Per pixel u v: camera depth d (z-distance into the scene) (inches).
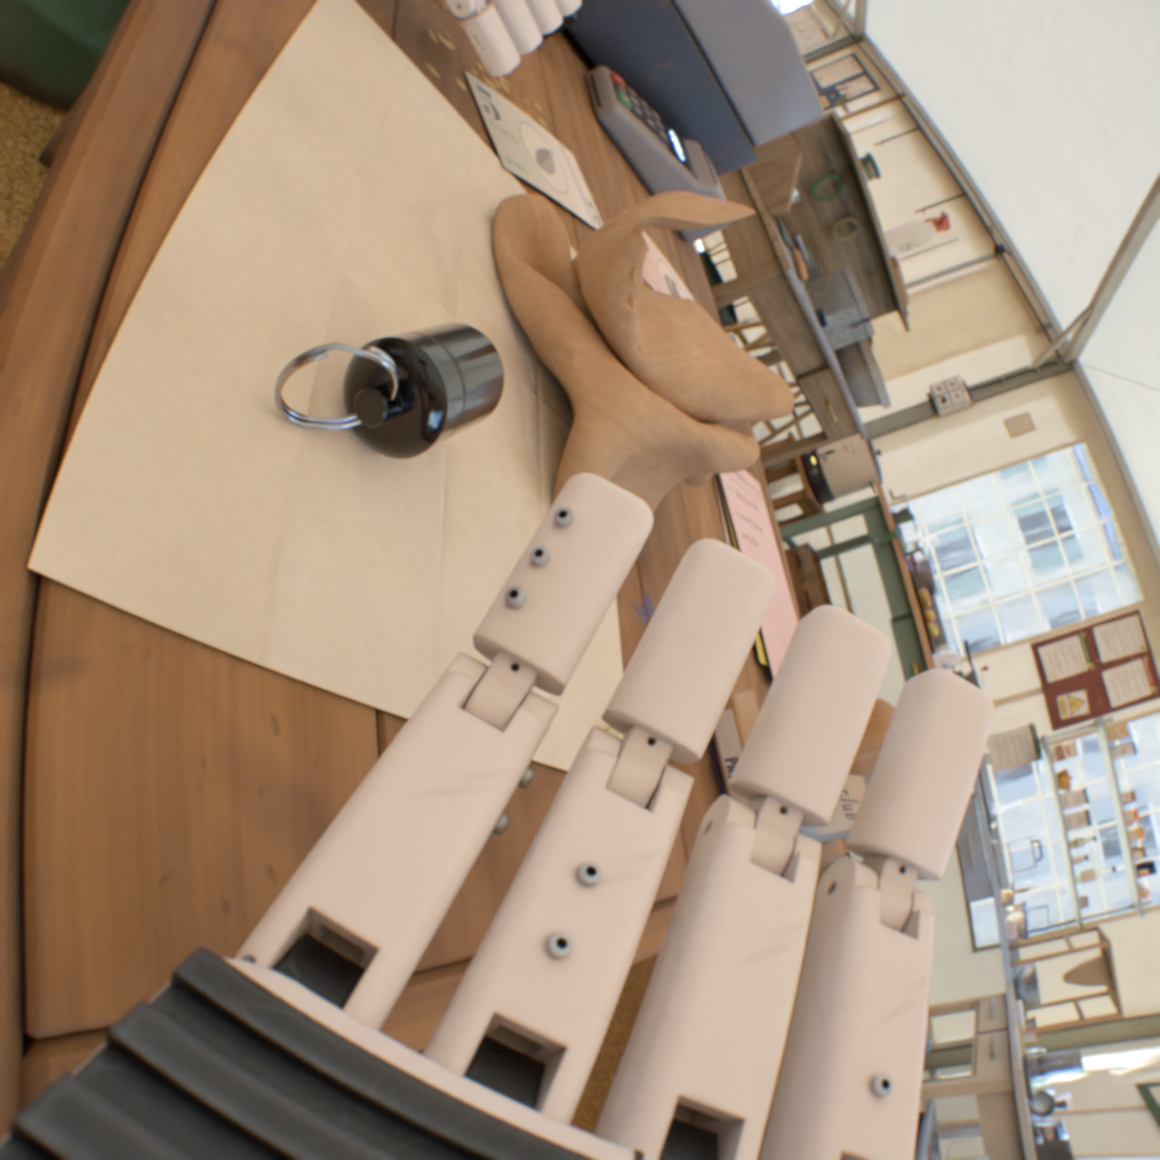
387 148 7.87
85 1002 2.80
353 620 5.46
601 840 3.07
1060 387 153.50
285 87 6.29
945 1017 135.53
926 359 173.40
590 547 3.79
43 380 3.53
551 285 9.04
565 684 3.65
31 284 3.53
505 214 9.69
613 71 20.97
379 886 2.57
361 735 5.22
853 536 175.42
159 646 3.93
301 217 6.11
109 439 3.89
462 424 6.20
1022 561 151.62
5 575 3.12
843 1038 2.70
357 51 7.83
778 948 2.94
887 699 162.26
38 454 3.44
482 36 9.12
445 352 5.78
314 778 4.70
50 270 3.66
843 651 3.78
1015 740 138.55
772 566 18.45
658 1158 2.16
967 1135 88.43
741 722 11.09
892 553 140.66
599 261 8.19
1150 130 99.13
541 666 3.56
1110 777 122.51
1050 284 153.20
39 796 2.98
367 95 7.77
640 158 20.38
